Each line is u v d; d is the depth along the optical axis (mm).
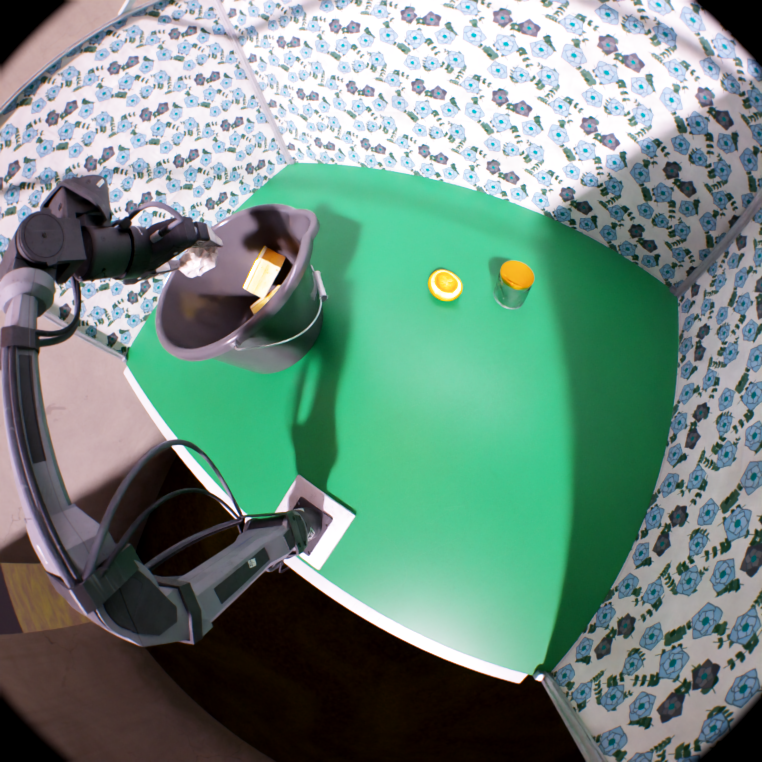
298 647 1095
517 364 524
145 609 99
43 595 1277
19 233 58
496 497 453
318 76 502
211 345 358
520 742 573
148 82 280
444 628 383
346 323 615
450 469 484
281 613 1183
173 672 1008
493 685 851
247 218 479
